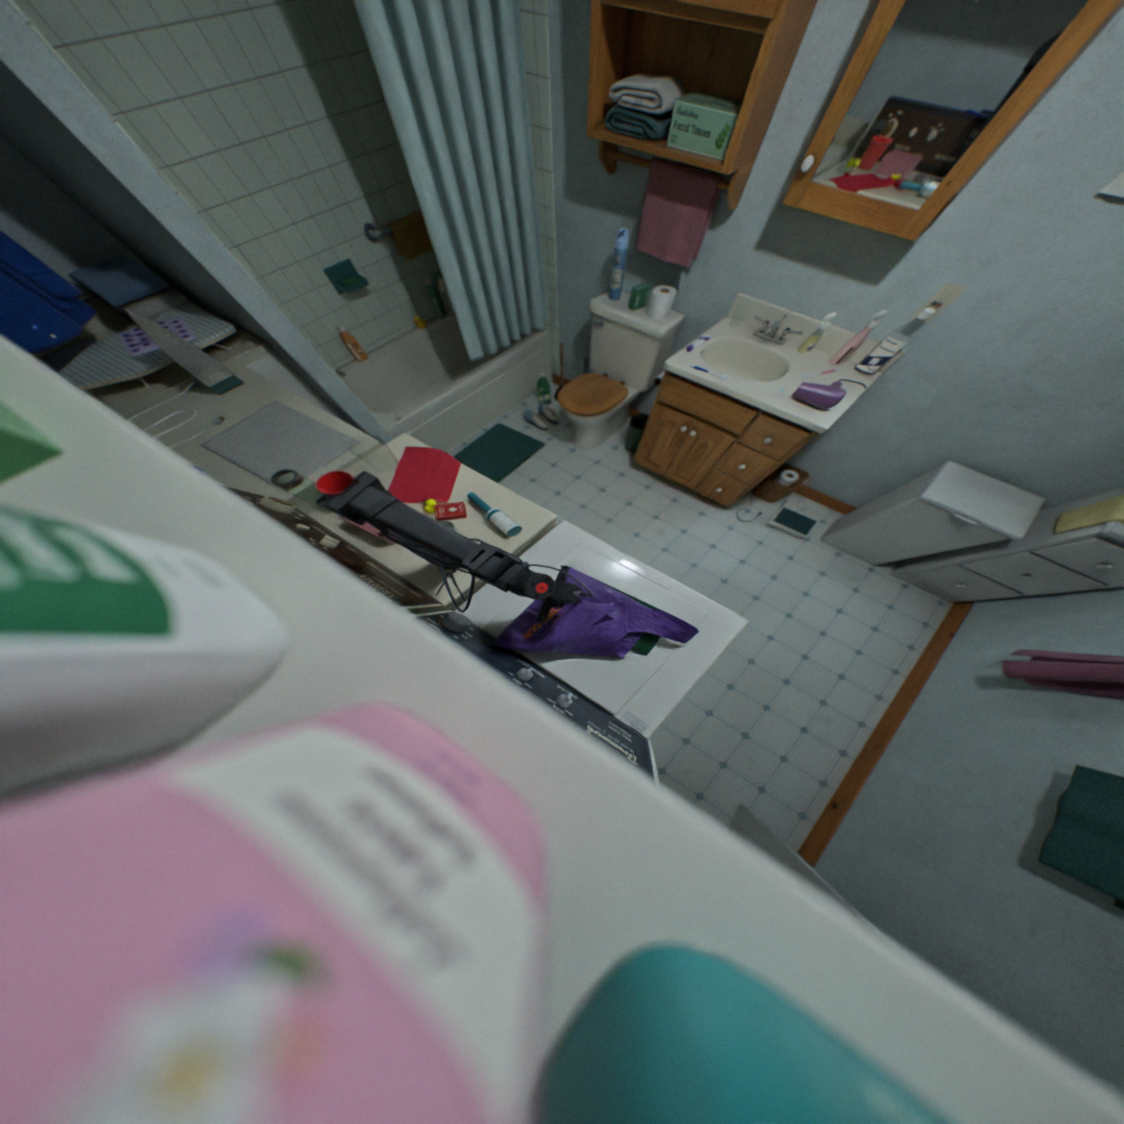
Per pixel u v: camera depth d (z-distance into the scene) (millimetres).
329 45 1073
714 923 127
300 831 70
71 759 110
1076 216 774
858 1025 117
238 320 1115
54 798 59
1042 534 1237
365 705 145
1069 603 1302
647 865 134
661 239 1197
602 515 1911
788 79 822
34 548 105
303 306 1504
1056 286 872
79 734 105
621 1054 95
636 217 1235
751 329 1314
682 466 1733
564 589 515
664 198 1096
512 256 1451
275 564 182
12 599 86
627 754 556
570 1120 91
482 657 610
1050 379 1022
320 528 810
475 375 1783
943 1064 114
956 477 1308
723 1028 96
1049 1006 698
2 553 95
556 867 133
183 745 149
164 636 114
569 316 1772
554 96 1073
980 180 800
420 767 115
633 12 856
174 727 135
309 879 63
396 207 1479
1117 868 722
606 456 2071
